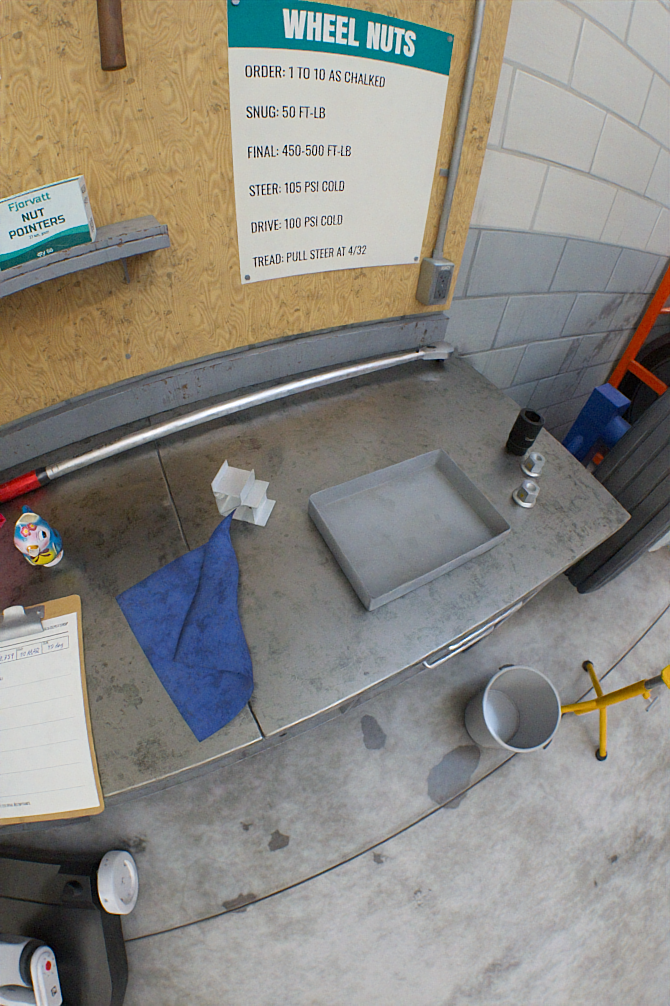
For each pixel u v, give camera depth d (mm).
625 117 608
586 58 459
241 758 1013
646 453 802
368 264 745
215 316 697
